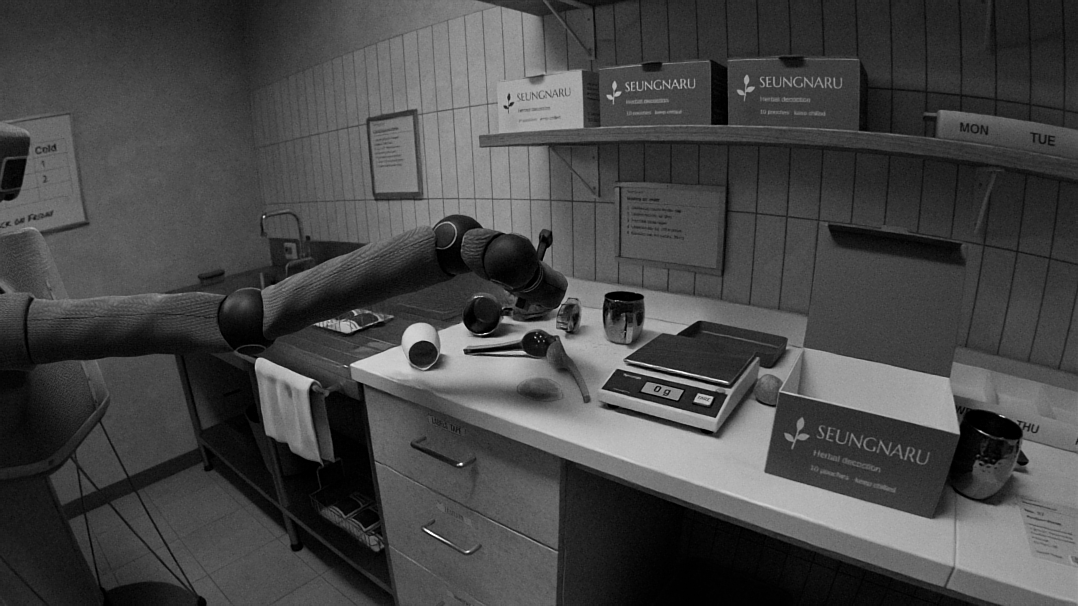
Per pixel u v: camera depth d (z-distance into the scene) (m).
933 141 0.604
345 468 2.062
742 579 1.112
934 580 0.464
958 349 0.829
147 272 2.154
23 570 0.998
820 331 0.729
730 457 0.700
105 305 0.820
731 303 1.149
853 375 0.701
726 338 1.131
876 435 0.544
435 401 0.964
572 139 1.030
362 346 1.309
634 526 1.142
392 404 1.096
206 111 2.166
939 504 0.540
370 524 1.710
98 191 1.911
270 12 1.997
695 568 1.190
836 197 0.935
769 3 0.881
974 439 0.515
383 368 1.089
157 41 1.908
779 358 1.018
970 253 0.780
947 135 0.605
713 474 0.667
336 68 1.823
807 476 0.617
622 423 0.816
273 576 1.774
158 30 1.895
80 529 1.998
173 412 2.377
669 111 0.907
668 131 0.894
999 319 0.770
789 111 0.766
